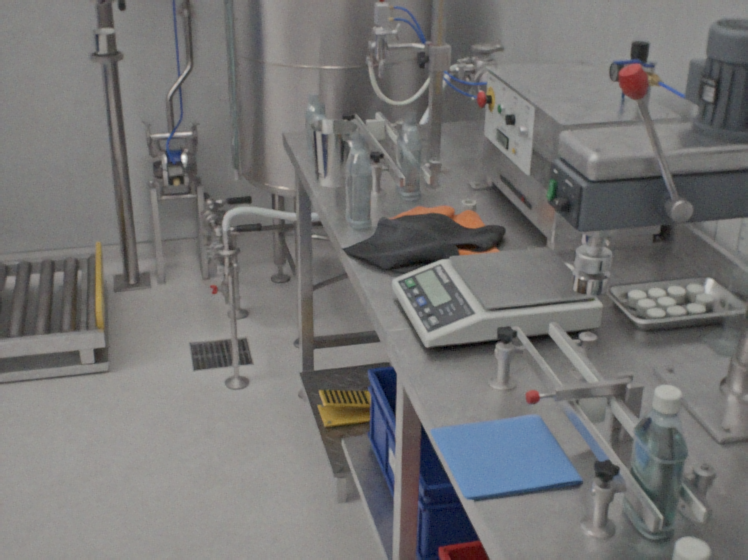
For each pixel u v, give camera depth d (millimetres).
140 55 3772
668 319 1882
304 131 2939
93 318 3381
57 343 3291
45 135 3816
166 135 3791
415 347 1837
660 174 1405
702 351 1838
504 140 2381
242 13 3147
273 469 2934
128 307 3808
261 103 3223
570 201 1426
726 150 1413
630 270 2137
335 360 3485
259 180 3353
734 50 1376
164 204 4043
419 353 1818
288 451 3013
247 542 2654
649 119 1327
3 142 3791
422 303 1901
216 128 3959
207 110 3920
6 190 3871
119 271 4077
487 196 2503
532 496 1461
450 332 1807
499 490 1462
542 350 1834
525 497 1458
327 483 2880
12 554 2601
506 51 3246
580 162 1401
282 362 3468
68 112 3800
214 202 3680
